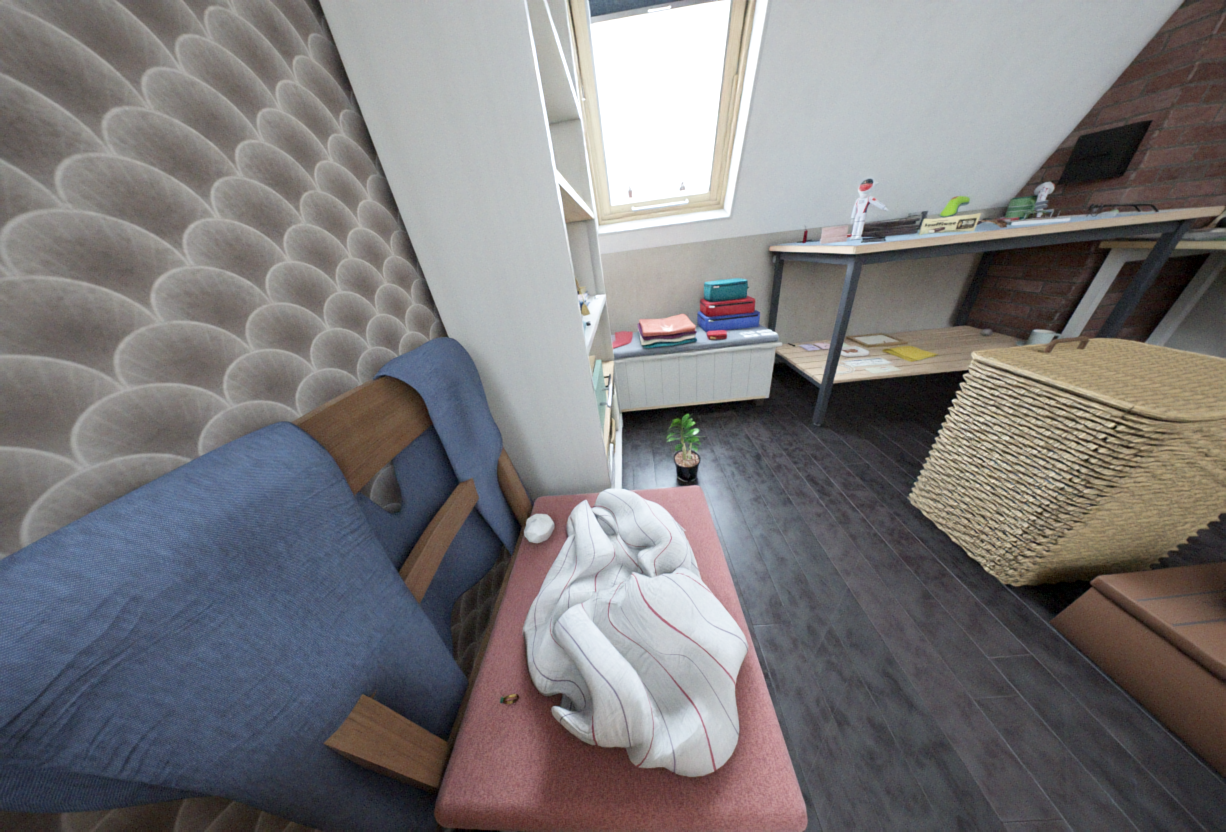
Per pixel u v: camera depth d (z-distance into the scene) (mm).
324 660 217
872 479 1095
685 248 1674
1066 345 728
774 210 1528
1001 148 1313
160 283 227
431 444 442
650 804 266
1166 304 1346
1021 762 484
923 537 871
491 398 659
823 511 1002
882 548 860
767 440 1383
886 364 1426
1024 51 1056
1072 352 688
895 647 653
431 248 511
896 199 1493
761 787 266
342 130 404
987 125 1242
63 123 186
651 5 1052
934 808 459
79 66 194
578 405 663
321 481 237
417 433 397
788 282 1750
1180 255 1181
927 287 1742
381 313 448
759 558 887
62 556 133
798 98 1166
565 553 473
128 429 205
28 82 174
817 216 1558
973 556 792
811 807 479
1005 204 1520
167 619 152
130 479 203
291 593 212
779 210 1528
